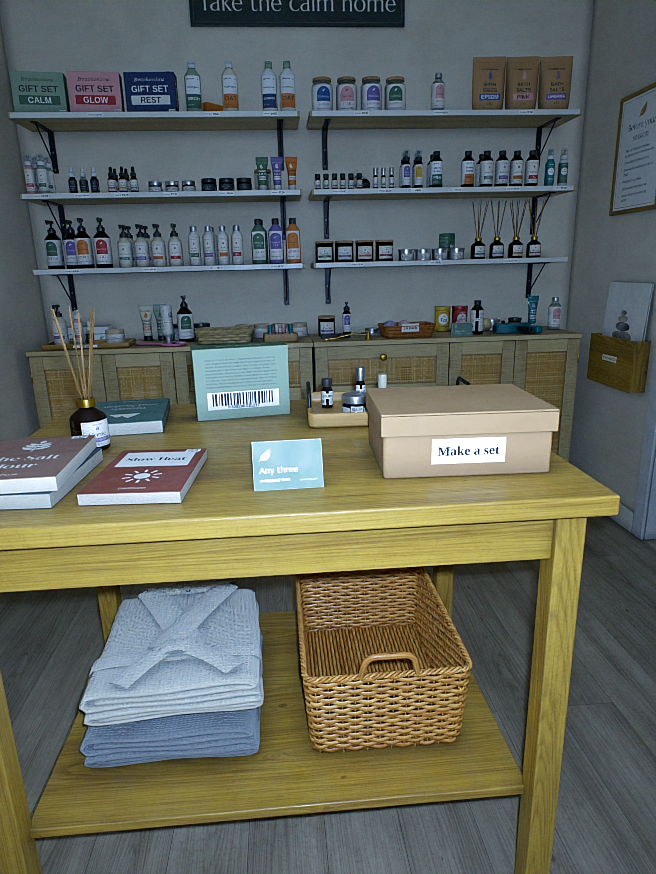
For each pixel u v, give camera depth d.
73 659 1.768
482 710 1.168
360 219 2.790
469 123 2.625
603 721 1.478
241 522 0.762
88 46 2.513
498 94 2.502
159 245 2.552
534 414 0.857
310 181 2.727
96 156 2.628
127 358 2.508
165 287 2.802
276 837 1.197
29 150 2.601
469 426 0.858
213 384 1.237
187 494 0.839
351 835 1.197
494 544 0.845
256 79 2.598
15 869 0.917
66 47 2.508
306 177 2.721
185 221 2.730
